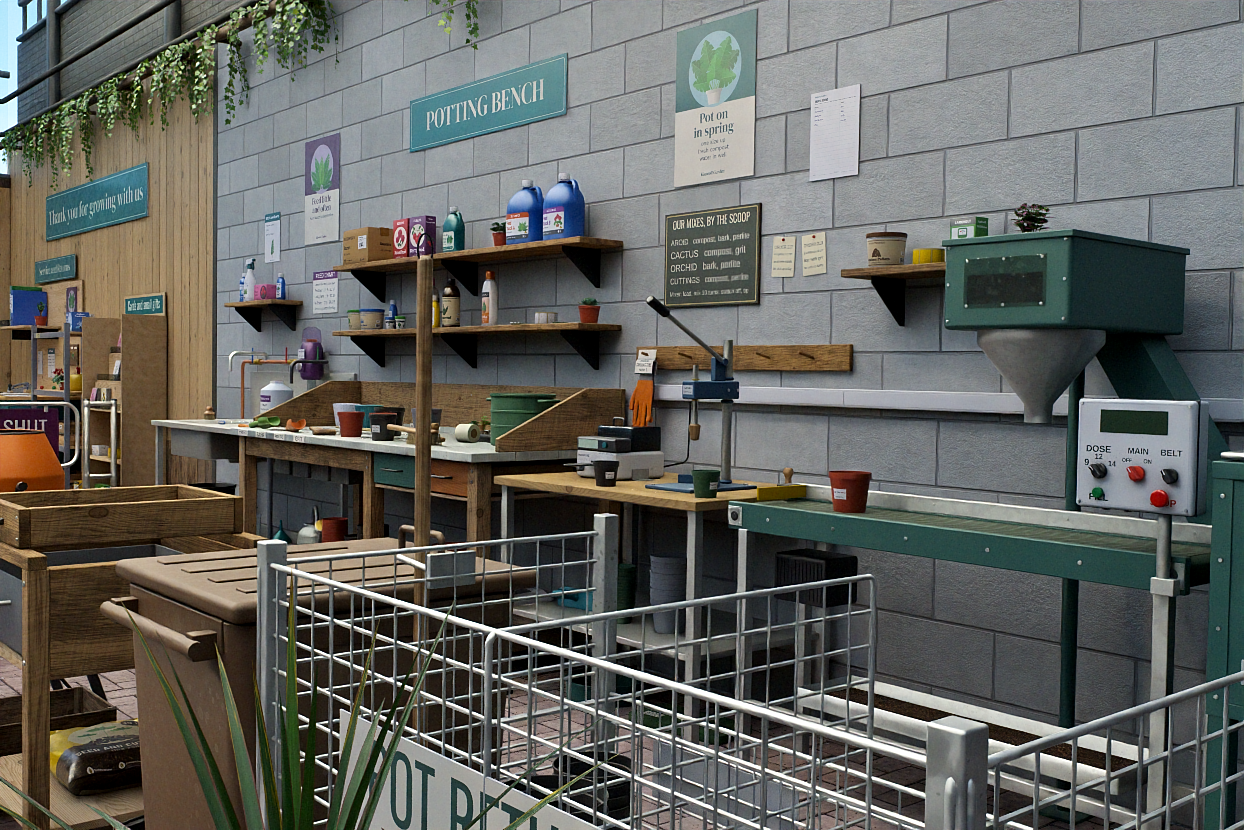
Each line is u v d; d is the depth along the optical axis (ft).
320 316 22.999
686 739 12.218
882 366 13.075
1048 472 11.608
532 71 17.775
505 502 14.571
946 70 12.423
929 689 12.663
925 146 12.627
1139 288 9.742
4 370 39.502
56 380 31.746
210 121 26.910
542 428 15.324
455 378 19.469
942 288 12.488
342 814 2.846
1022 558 9.480
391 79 20.895
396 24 20.747
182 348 28.300
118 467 31.159
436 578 5.826
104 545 10.708
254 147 25.161
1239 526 8.050
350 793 2.897
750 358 14.451
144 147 30.056
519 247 16.815
